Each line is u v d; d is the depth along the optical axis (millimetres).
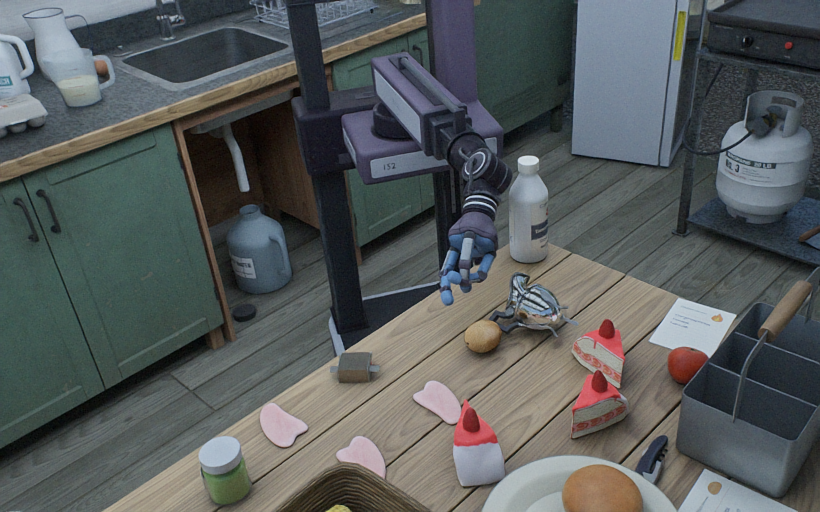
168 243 2460
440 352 1366
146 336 2523
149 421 2507
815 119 3978
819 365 1136
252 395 2572
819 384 1151
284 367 2678
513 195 1505
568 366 1316
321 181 2131
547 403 1248
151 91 2382
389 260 3176
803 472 1111
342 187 2158
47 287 2230
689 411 1099
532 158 1488
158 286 2489
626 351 1340
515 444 1182
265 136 3189
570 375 1298
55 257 2216
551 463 1122
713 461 1114
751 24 2639
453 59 1931
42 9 2477
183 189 2425
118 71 2543
